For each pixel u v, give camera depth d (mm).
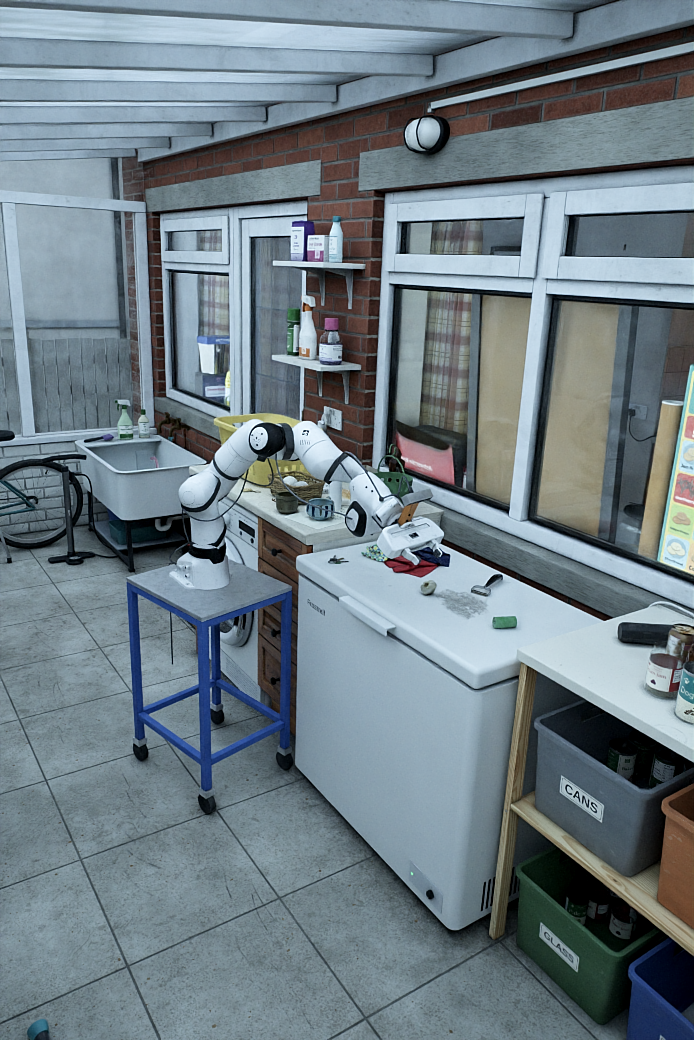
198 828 2547
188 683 3419
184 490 2440
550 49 2177
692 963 1966
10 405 6576
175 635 3852
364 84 2896
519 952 2130
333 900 2280
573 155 2217
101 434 5252
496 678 1923
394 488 2802
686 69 1906
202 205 4329
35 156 4626
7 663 3524
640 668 1818
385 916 2231
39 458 5087
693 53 1886
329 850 2474
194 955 2080
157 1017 1906
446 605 2238
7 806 2612
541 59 2222
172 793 2709
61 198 4754
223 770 2843
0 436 4470
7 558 4653
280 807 2661
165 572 2721
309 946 2122
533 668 1855
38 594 4254
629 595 2248
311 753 2694
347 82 3060
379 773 2332
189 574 2610
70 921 2171
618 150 2094
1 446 4926
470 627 2108
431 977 2044
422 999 1981
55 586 4370
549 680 2047
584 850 1869
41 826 2527
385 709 2254
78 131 3647
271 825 2574
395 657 2172
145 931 2148
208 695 2487
